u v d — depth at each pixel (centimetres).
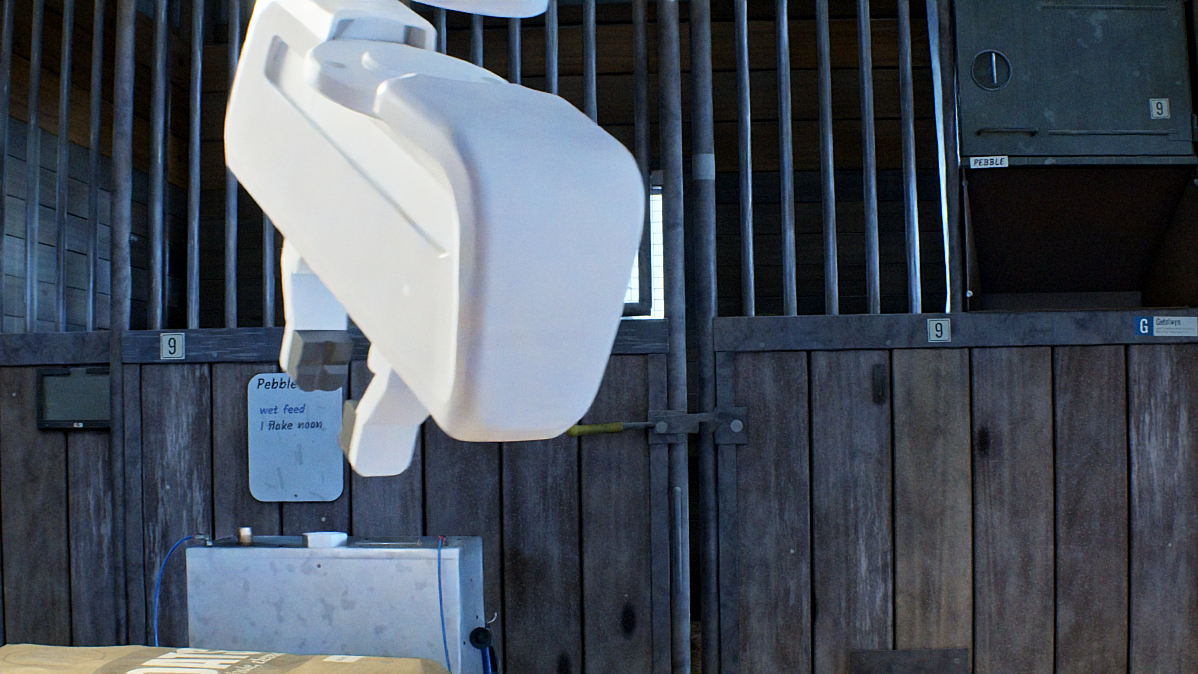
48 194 551.3
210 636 241.3
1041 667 329.1
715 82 695.3
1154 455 329.2
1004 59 335.7
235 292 341.3
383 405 43.3
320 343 48.2
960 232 335.5
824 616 333.4
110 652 180.2
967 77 335.5
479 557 259.2
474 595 253.0
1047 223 346.5
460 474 334.3
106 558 345.9
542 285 36.7
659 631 329.1
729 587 334.5
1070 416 331.0
